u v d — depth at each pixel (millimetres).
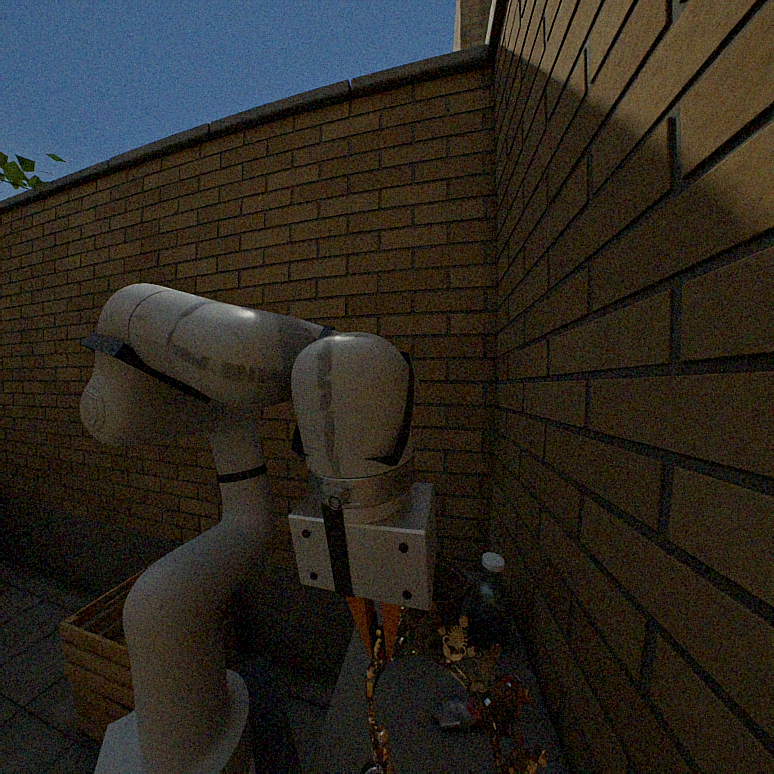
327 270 871
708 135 157
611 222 256
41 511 1325
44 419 1291
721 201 152
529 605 443
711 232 159
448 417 799
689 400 175
